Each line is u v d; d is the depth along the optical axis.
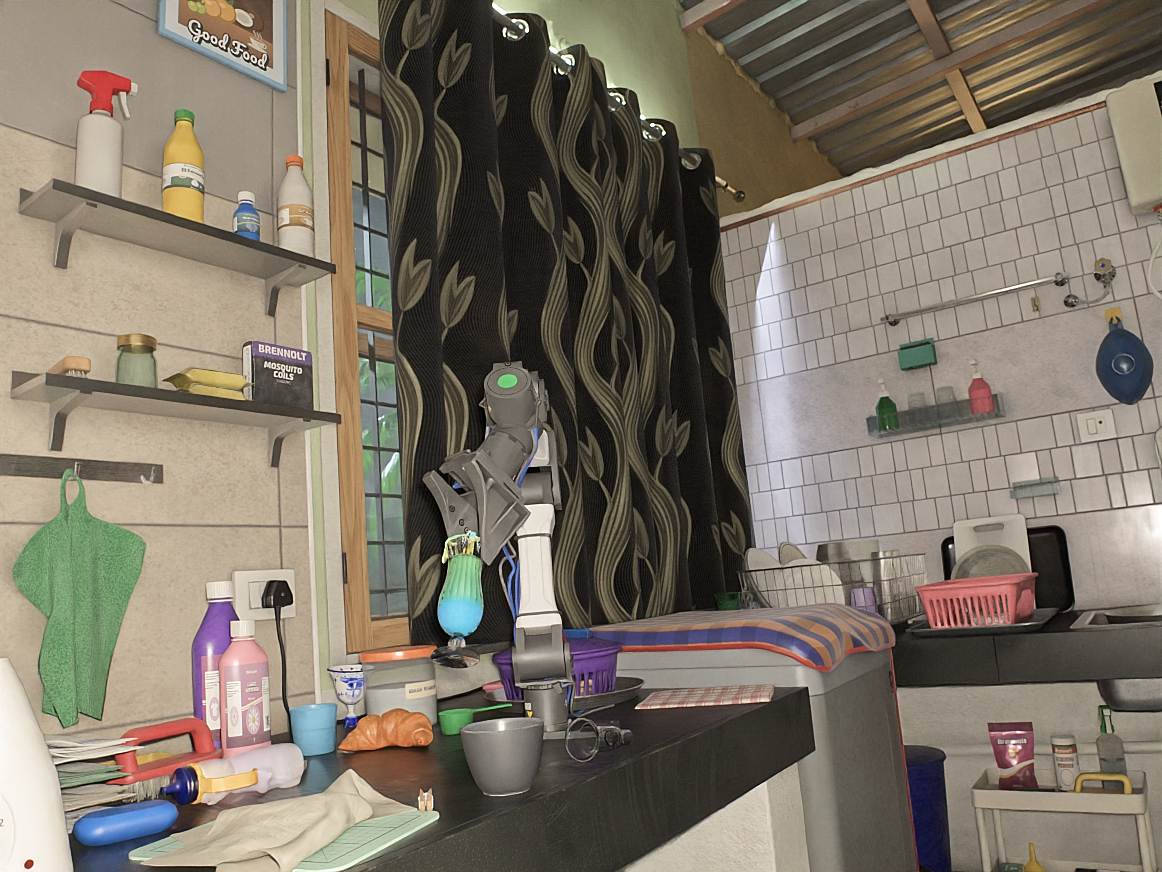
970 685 2.544
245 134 1.576
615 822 0.934
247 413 1.387
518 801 0.837
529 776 0.873
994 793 2.199
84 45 1.336
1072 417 2.447
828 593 2.243
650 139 2.831
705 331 2.926
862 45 3.952
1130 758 2.281
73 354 1.249
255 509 1.464
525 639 1.195
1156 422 2.319
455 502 1.031
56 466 1.201
